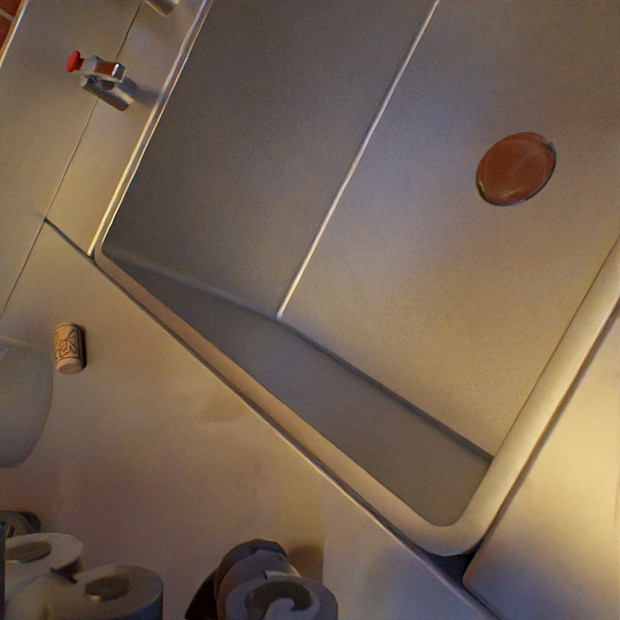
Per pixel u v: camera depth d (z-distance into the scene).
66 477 0.438
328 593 0.128
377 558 0.242
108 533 0.381
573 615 0.188
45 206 0.609
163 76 0.508
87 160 0.577
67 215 0.575
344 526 0.257
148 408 0.387
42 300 0.561
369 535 0.247
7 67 0.535
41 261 0.590
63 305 0.525
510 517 0.209
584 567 0.189
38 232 0.616
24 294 0.599
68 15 0.551
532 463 0.209
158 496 0.355
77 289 0.513
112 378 0.430
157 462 0.364
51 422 0.480
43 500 0.454
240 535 0.299
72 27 0.557
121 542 0.368
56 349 0.459
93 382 0.449
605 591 0.184
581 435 0.200
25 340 0.564
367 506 0.253
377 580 0.239
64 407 0.471
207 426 0.340
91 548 0.390
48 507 0.445
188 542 0.325
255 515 0.295
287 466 0.289
